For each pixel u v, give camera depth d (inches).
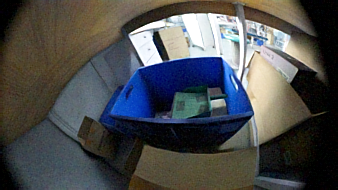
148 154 6.68
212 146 16.78
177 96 22.10
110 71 46.71
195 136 12.24
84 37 6.11
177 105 20.25
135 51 23.28
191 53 56.91
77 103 25.39
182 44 48.05
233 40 19.27
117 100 16.52
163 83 25.55
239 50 21.92
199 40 50.80
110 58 33.43
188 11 9.68
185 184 3.52
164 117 26.32
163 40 43.68
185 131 11.43
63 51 3.51
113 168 19.41
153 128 13.17
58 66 4.46
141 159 6.45
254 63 8.66
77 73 24.63
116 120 14.47
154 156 6.38
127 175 17.37
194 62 17.92
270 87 4.06
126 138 28.78
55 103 12.36
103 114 28.82
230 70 10.97
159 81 25.31
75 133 19.88
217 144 15.98
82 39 6.09
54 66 3.27
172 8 9.95
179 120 8.93
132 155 22.19
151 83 26.65
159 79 24.73
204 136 11.52
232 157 3.31
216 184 2.30
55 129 8.34
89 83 32.81
